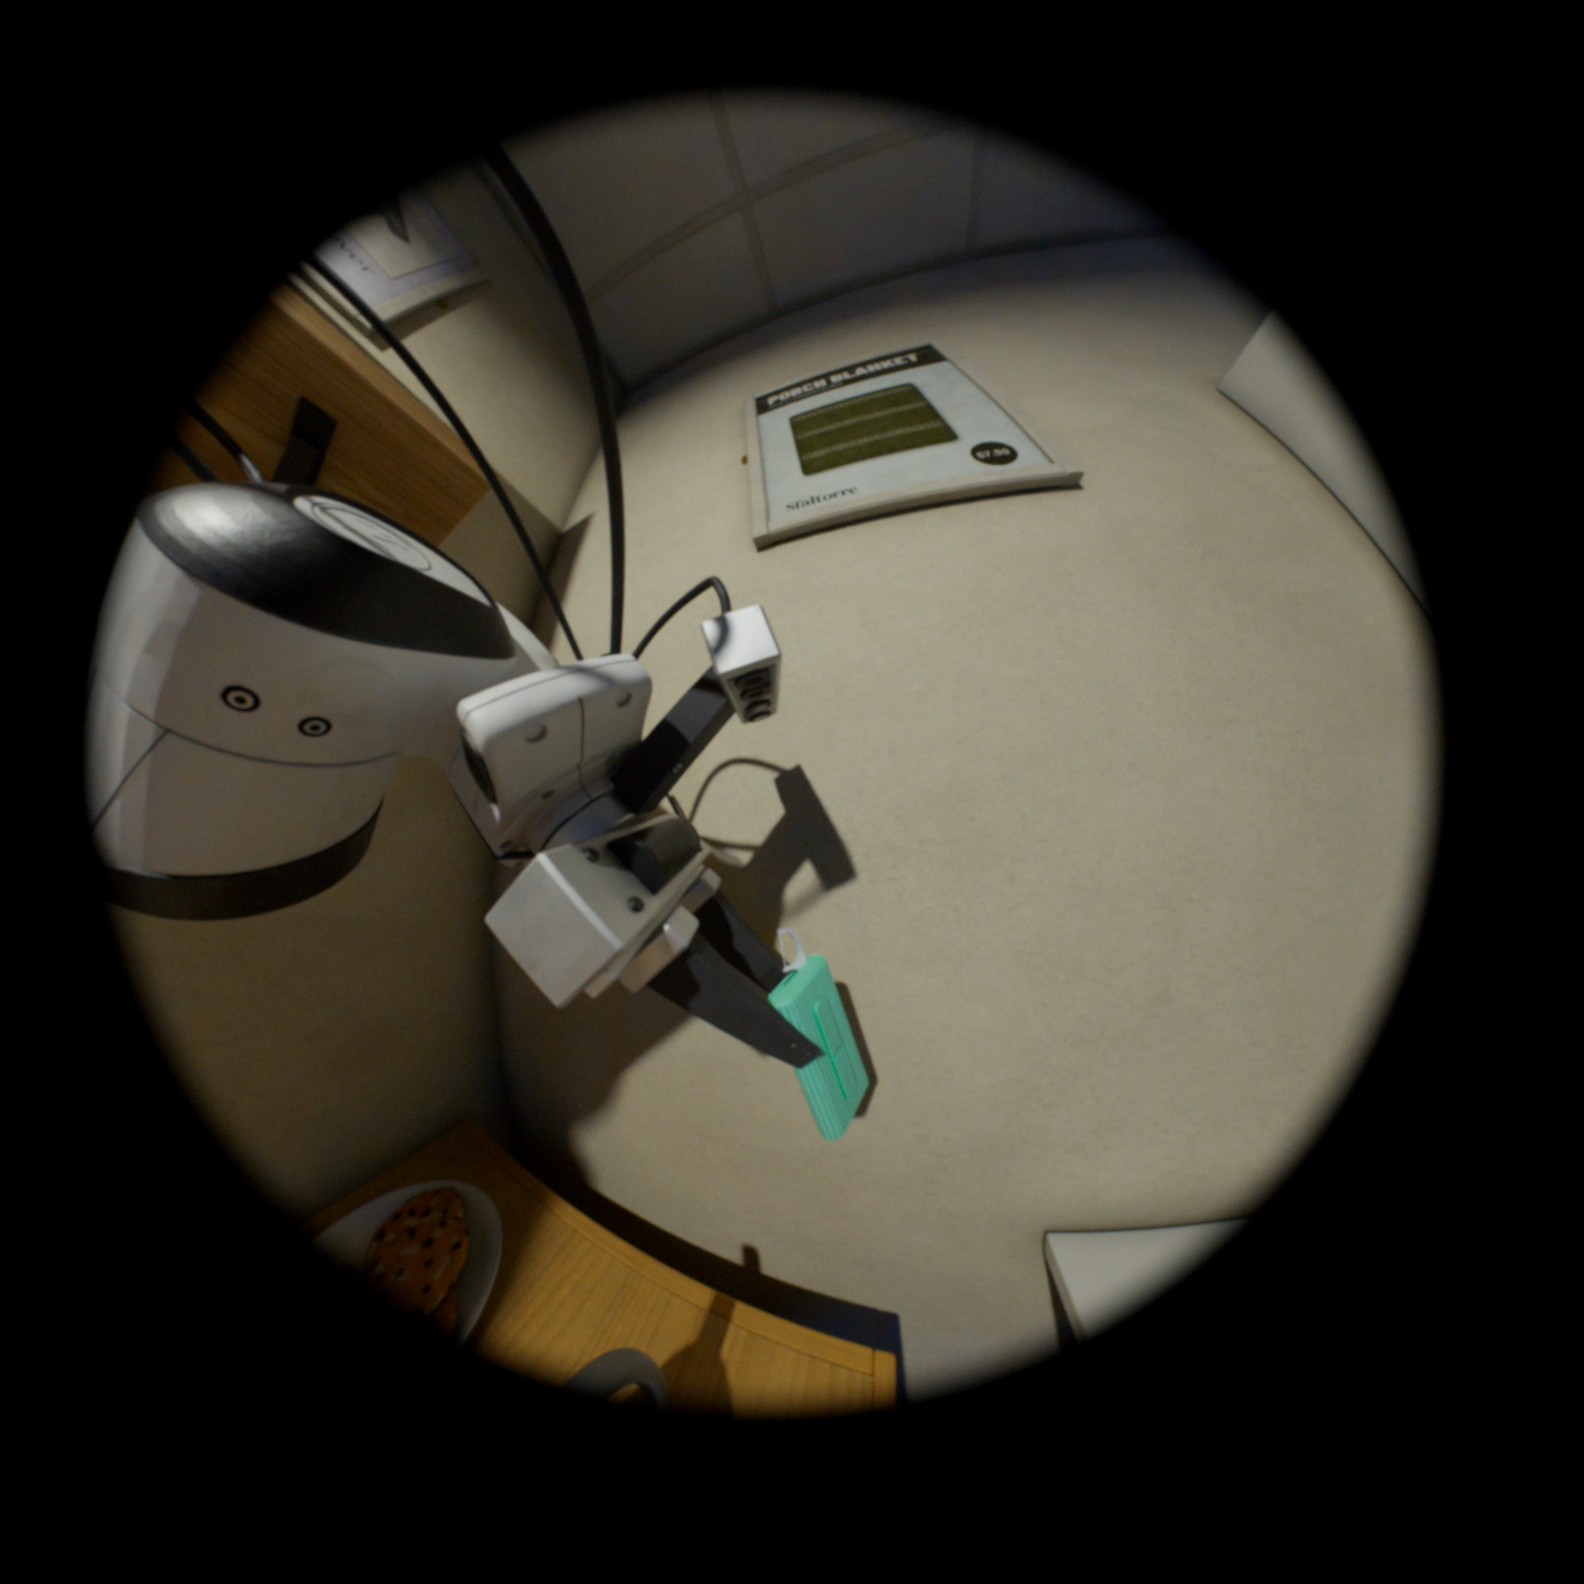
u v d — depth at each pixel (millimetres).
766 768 256
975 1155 130
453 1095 225
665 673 320
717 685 132
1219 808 129
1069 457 198
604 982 73
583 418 570
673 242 375
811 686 258
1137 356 197
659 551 382
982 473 227
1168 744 151
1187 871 131
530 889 75
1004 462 228
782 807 244
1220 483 150
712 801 266
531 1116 257
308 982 150
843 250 402
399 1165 144
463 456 154
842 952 203
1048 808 177
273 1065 104
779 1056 104
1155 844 143
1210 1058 93
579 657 131
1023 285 297
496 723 66
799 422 347
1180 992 114
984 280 337
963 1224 114
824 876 221
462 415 308
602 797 125
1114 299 222
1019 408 227
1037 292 281
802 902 221
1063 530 206
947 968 176
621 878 98
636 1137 211
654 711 313
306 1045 131
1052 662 194
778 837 239
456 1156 175
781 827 240
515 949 72
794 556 298
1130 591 177
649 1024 237
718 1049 212
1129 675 169
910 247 379
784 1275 132
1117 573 183
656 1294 101
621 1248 131
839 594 270
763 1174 170
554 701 78
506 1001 308
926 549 249
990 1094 141
